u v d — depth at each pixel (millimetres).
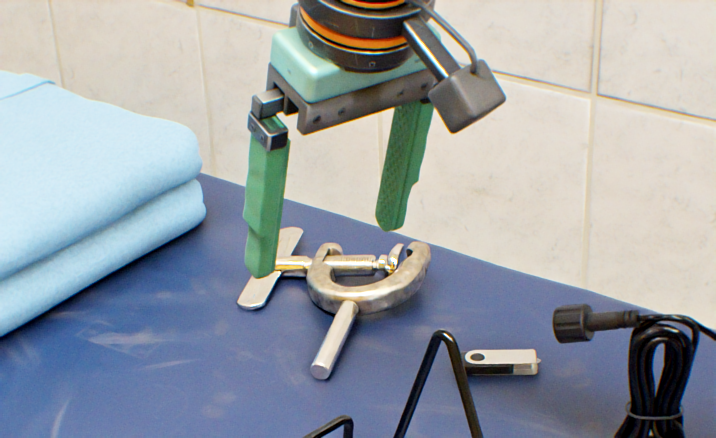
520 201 1165
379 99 728
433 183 1214
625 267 1131
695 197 1061
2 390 954
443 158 1194
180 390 946
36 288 1007
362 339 983
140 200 1062
